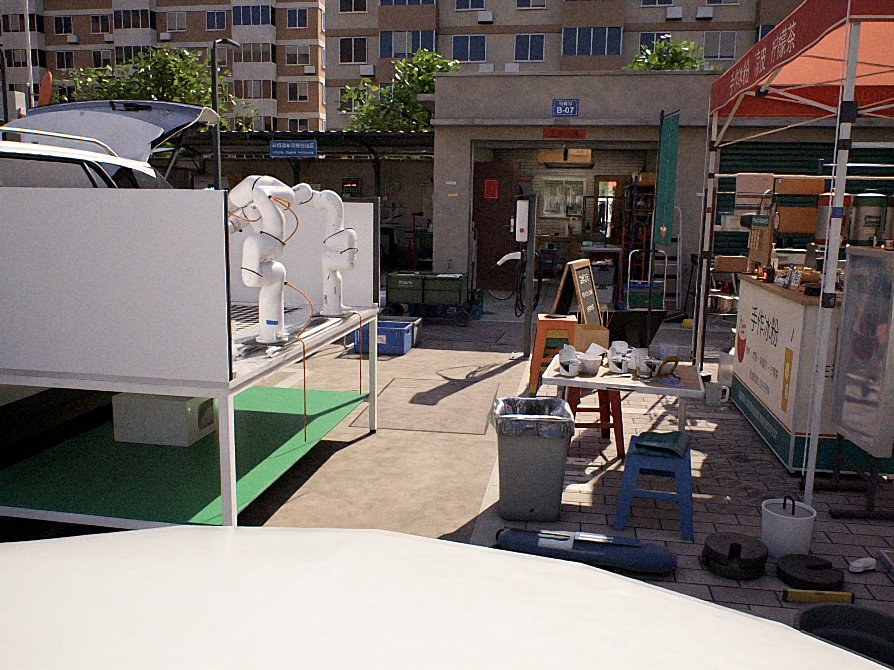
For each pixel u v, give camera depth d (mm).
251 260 2827
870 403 3221
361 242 4233
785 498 2917
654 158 12929
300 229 4282
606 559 2724
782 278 4236
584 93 9719
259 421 3748
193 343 2429
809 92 5492
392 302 8312
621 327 6612
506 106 9909
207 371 2436
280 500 3349
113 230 2413
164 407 3326
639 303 8774
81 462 3111
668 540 3015
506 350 6939
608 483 3632
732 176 5633
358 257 4250
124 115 5271
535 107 9850
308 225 4270
